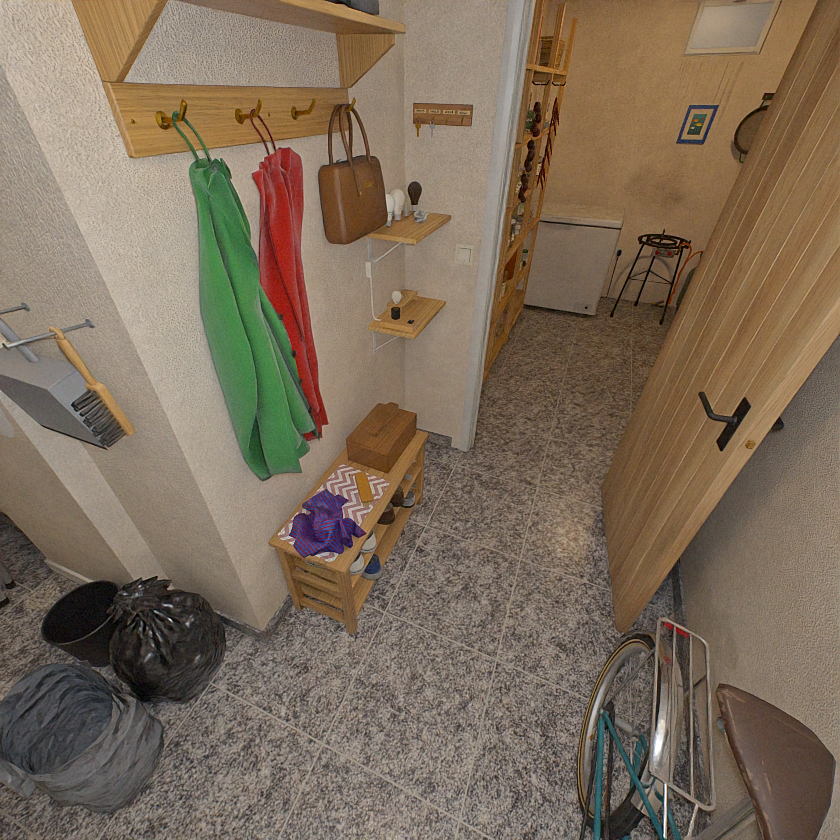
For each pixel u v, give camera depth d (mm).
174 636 1314
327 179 1181
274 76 998
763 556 1258
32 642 1615
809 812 649
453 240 1809
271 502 1417
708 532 1647
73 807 1261
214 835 1214
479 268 1821
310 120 1116
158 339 880
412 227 1582
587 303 3889
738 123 3335
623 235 4028
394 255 1830
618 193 3858
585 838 1221
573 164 3862
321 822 1235
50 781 1042
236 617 1603
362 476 1615
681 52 3237
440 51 1465
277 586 1598
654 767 967
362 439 1675
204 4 779
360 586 1698
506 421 2715
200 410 1031
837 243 857
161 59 760
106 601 1610
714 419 1091
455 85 1501
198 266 926
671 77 3328
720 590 1448
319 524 1376
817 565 1037
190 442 1027
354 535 1416
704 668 1426
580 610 1735
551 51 2443
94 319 836
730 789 1153
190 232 889
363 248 1568
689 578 1708
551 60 2463
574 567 1889
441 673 1540
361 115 1355
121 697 1192
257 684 1505
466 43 1427
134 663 1268
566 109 3665
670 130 3497
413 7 1428
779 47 3058
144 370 873
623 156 3699
